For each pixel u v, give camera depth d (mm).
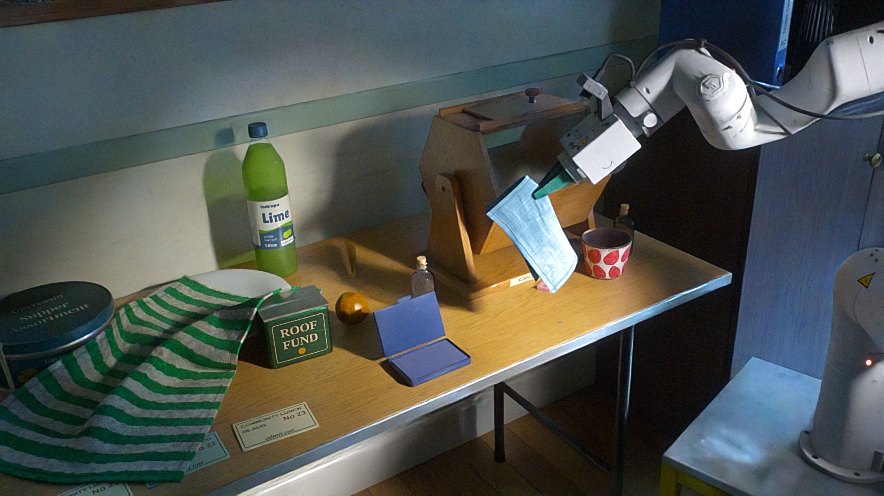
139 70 1360
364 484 1962
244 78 1465
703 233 1813
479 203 1352
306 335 1213
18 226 1339
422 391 1145
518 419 2191
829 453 1099
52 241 1377
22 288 1377
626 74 1999
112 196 1407
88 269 1428
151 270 1493
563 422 2172
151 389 1155
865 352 1022
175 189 1465
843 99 993
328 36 1528
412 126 1702
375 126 1652
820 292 1962
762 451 1144
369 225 1728
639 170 1933
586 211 1488
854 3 1936
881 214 1997
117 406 1096
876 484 1075
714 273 1436
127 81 1356
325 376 1190
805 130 1689
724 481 1092
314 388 1163
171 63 1385
